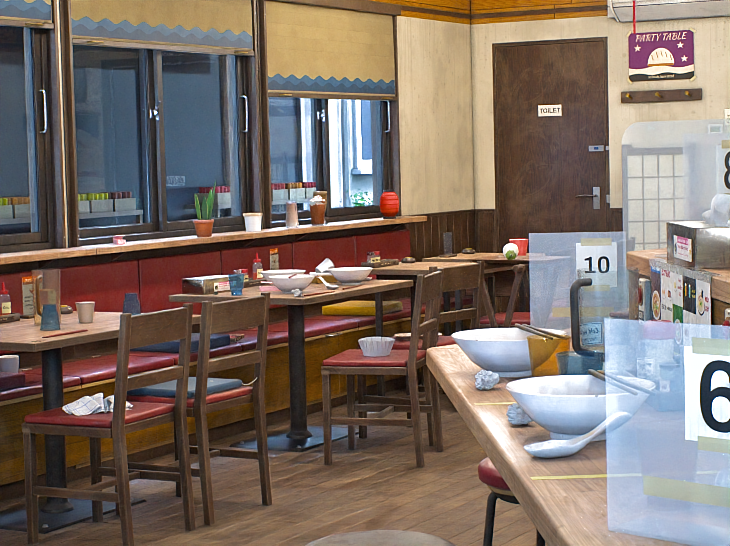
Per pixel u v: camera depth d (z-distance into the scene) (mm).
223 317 6021
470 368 3138
